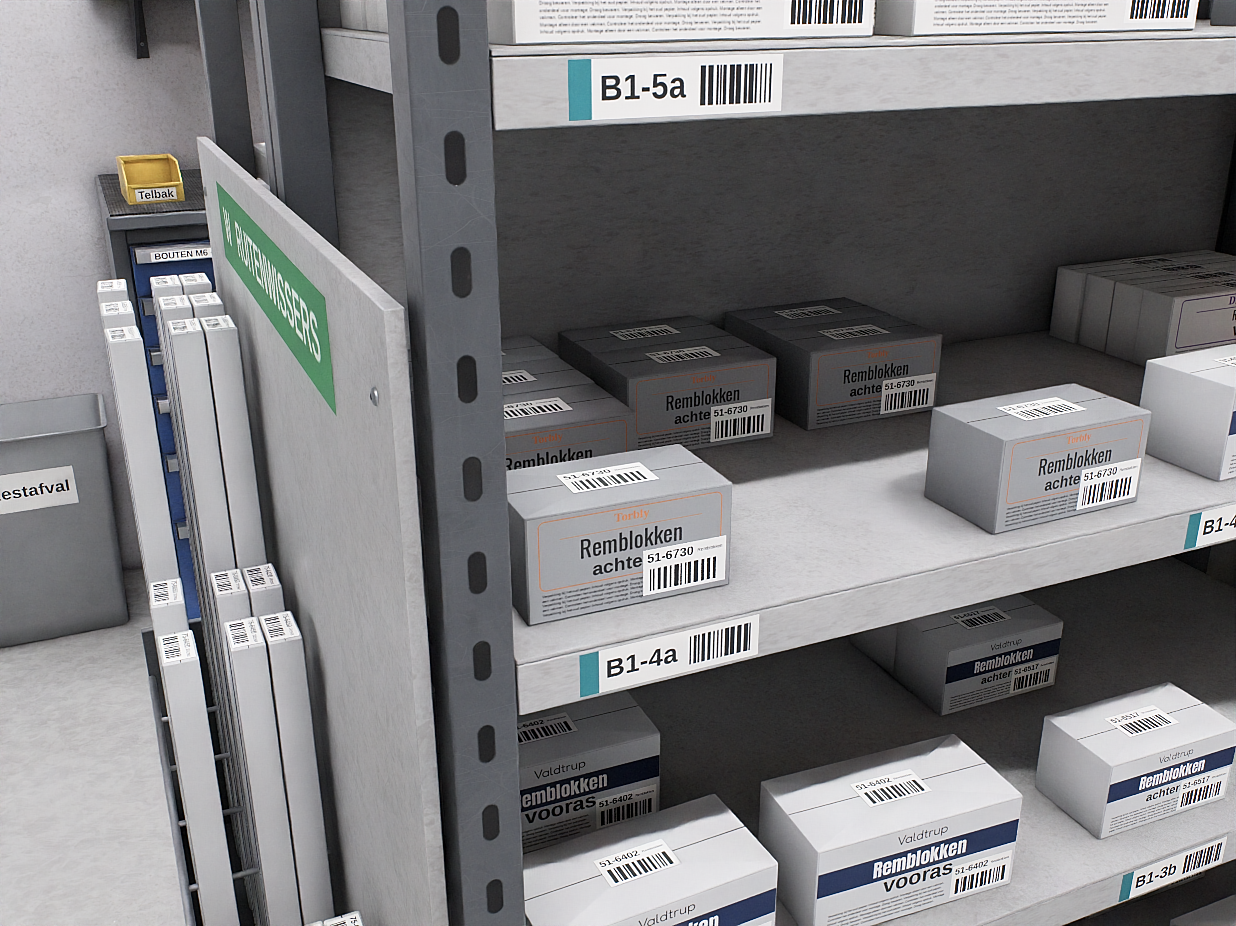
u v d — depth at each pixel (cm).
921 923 86.1
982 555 73.7
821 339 95.4
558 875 79.2
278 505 104.0
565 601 65.9
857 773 89.4
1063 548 76.4
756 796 99.7
